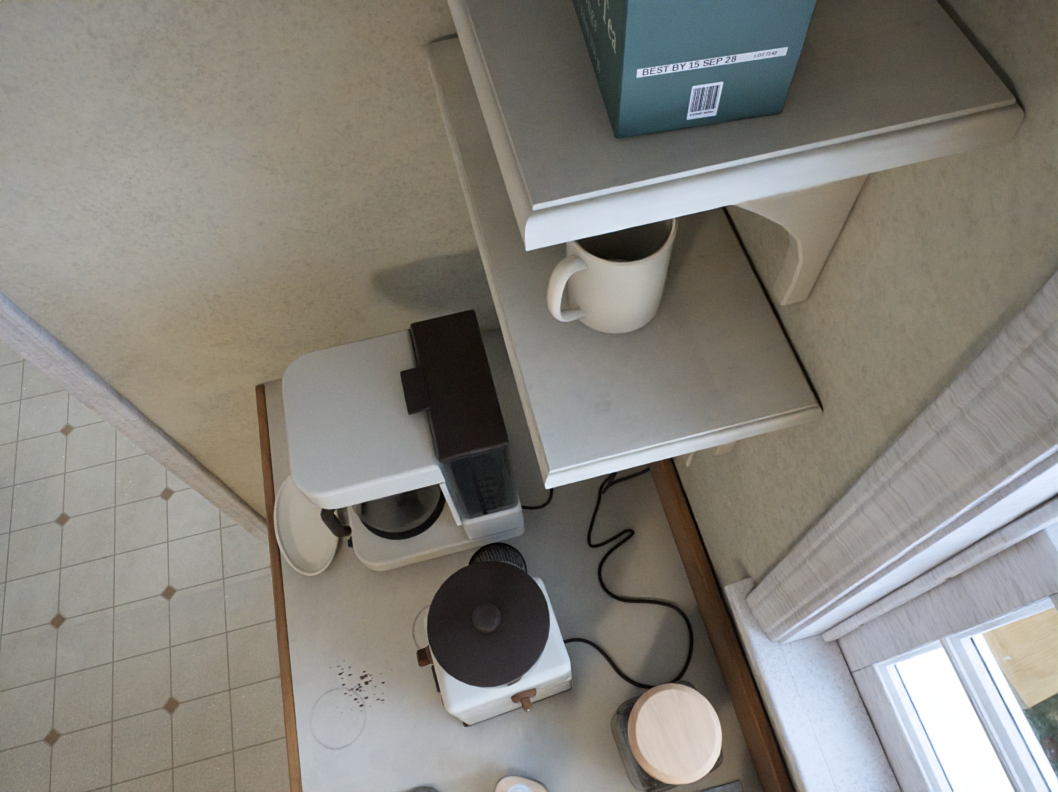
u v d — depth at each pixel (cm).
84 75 74.3
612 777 98.8
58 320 103.3
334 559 113.9
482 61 34.7
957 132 32.2
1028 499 42.2
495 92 33.3
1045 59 30.9
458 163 71.5
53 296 99.1
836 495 59.9
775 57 29.2
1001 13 32.5
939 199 39.4
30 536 213.6
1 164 80.5
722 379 59.1
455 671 75.2
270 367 125.7
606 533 114.4
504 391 126.5
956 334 40.6
